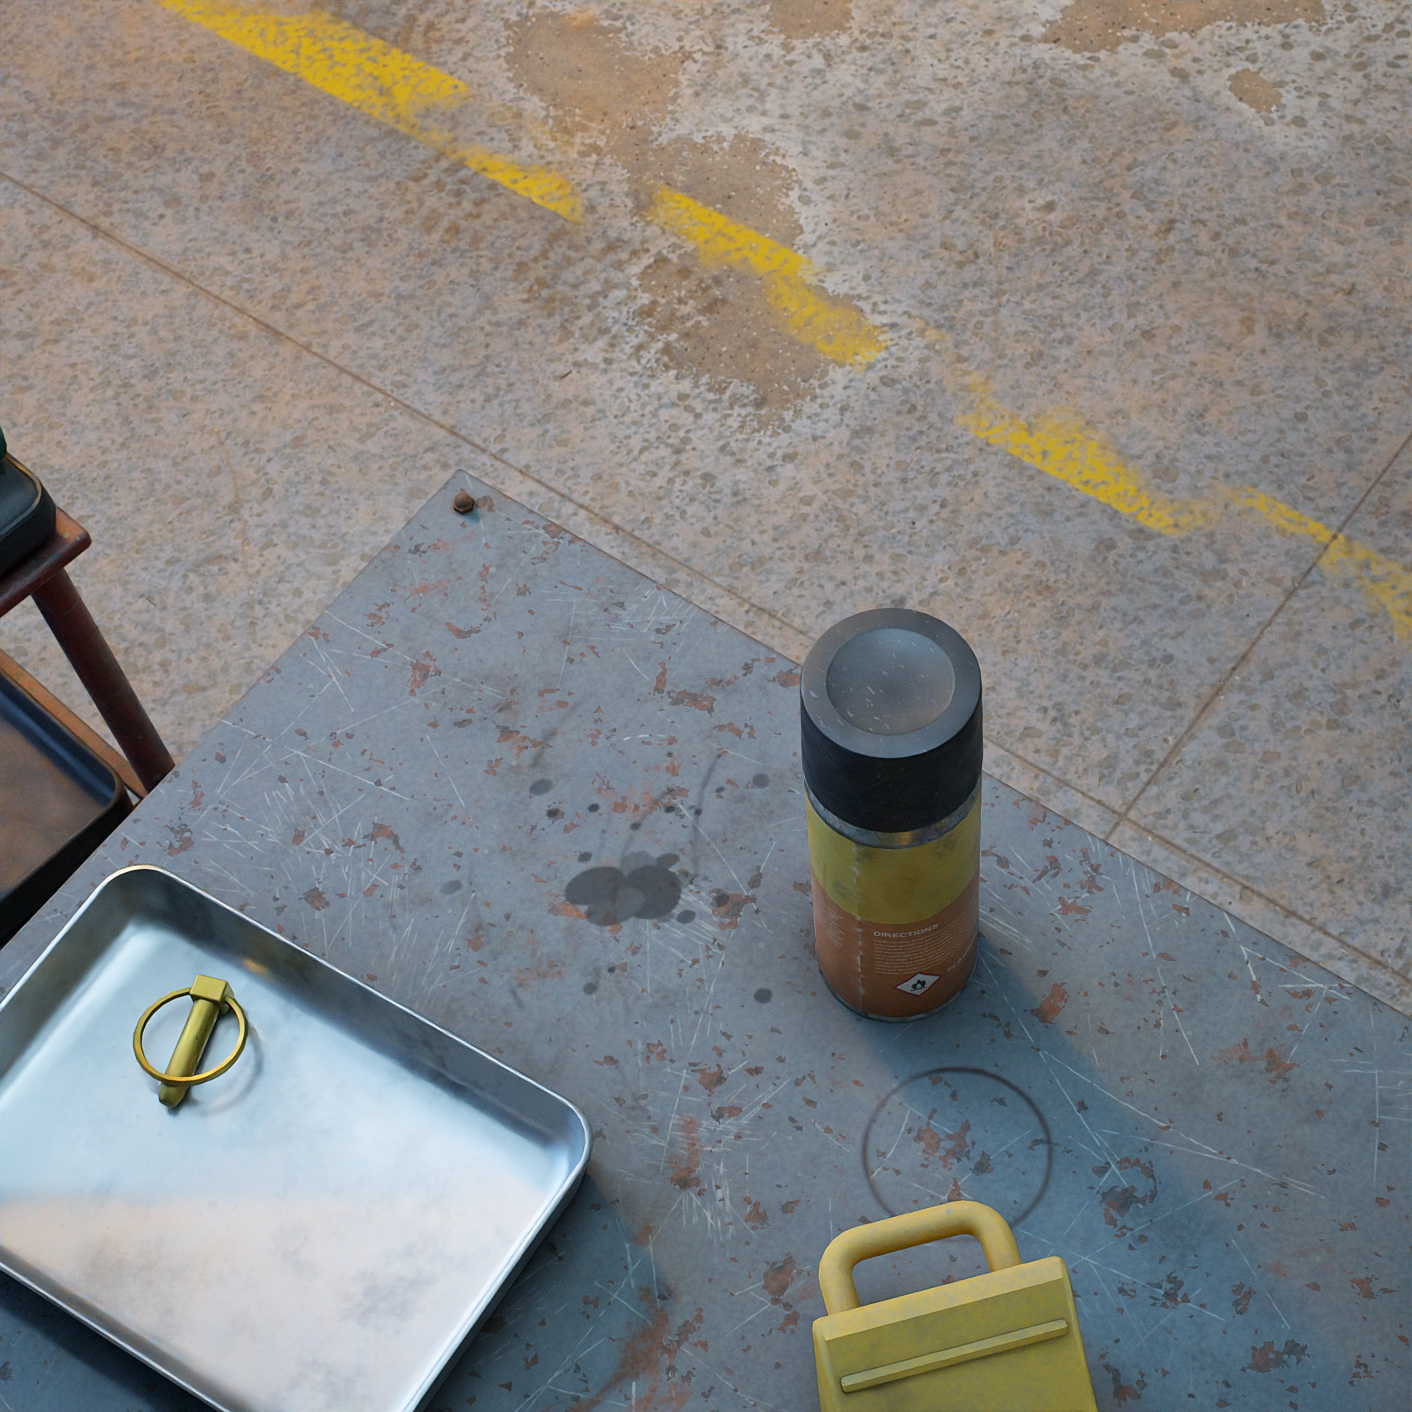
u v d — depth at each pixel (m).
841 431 1.968
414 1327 1.089
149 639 1.914
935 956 1.108
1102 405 1.964
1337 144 2.078
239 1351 1.088
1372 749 1.803
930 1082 1.133
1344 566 1.879
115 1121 1.144
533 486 1.961
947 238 2.055
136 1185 1.128
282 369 2.032
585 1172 1.122
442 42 2.197
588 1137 1.096
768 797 1.209
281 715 1.248
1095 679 1.845
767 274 2.048
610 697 1.241
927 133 2.111
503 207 2.101
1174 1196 1.100
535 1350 1.085
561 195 2.103
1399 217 2.036
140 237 2.110
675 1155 1.124
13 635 1.923
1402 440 1.931
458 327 2.042
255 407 2.015
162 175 2.142
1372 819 1.776
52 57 2.218
